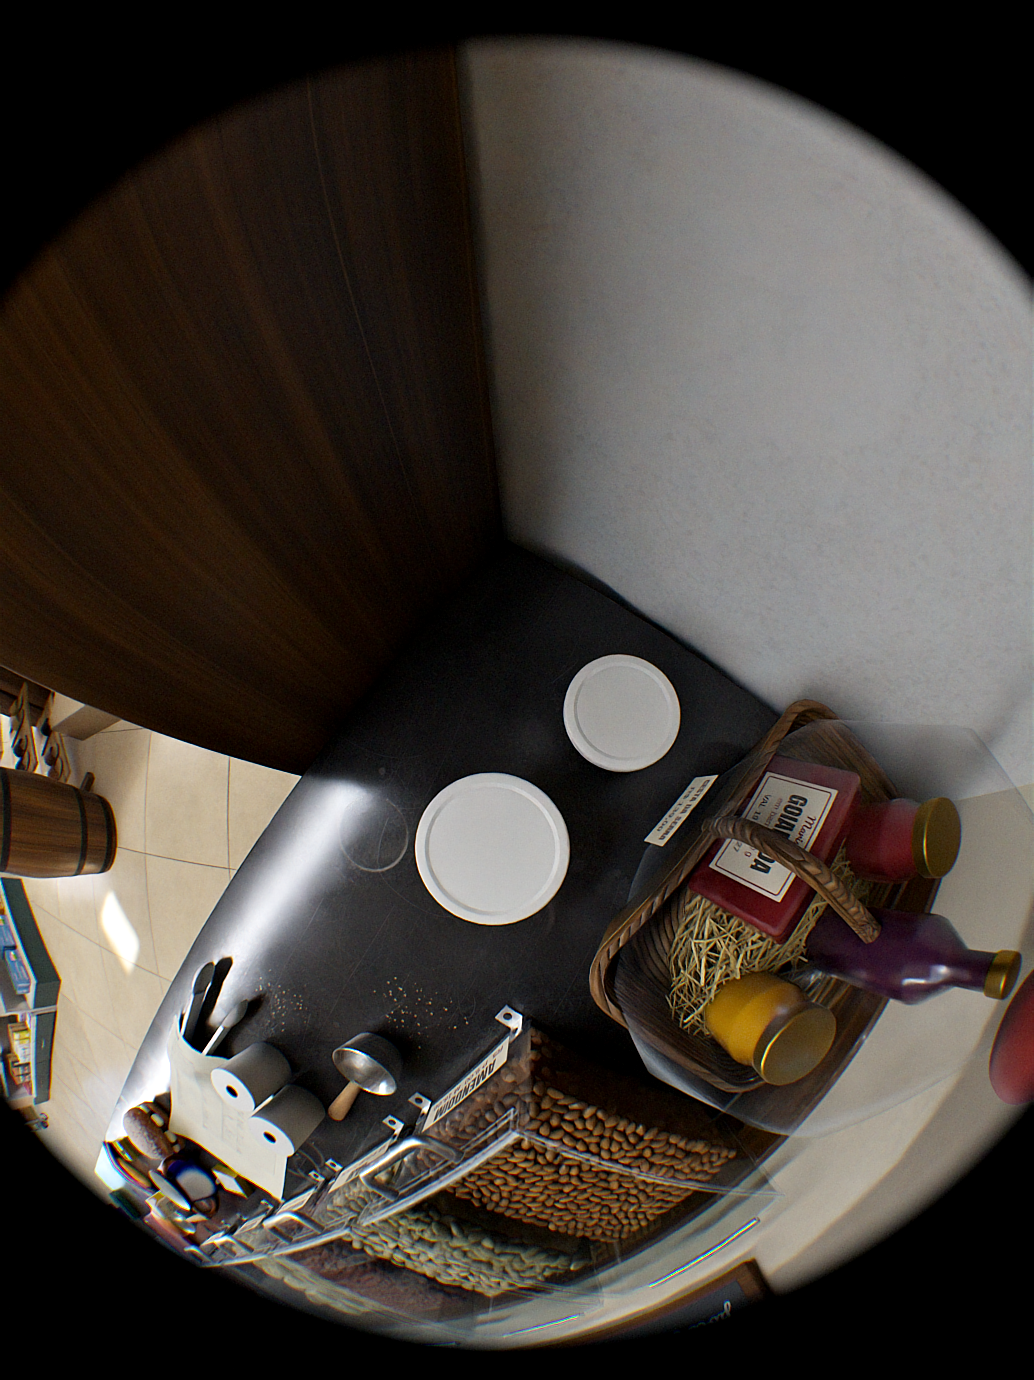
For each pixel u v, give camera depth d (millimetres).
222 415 122
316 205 65
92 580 106
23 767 830
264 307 96
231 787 1243
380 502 259
